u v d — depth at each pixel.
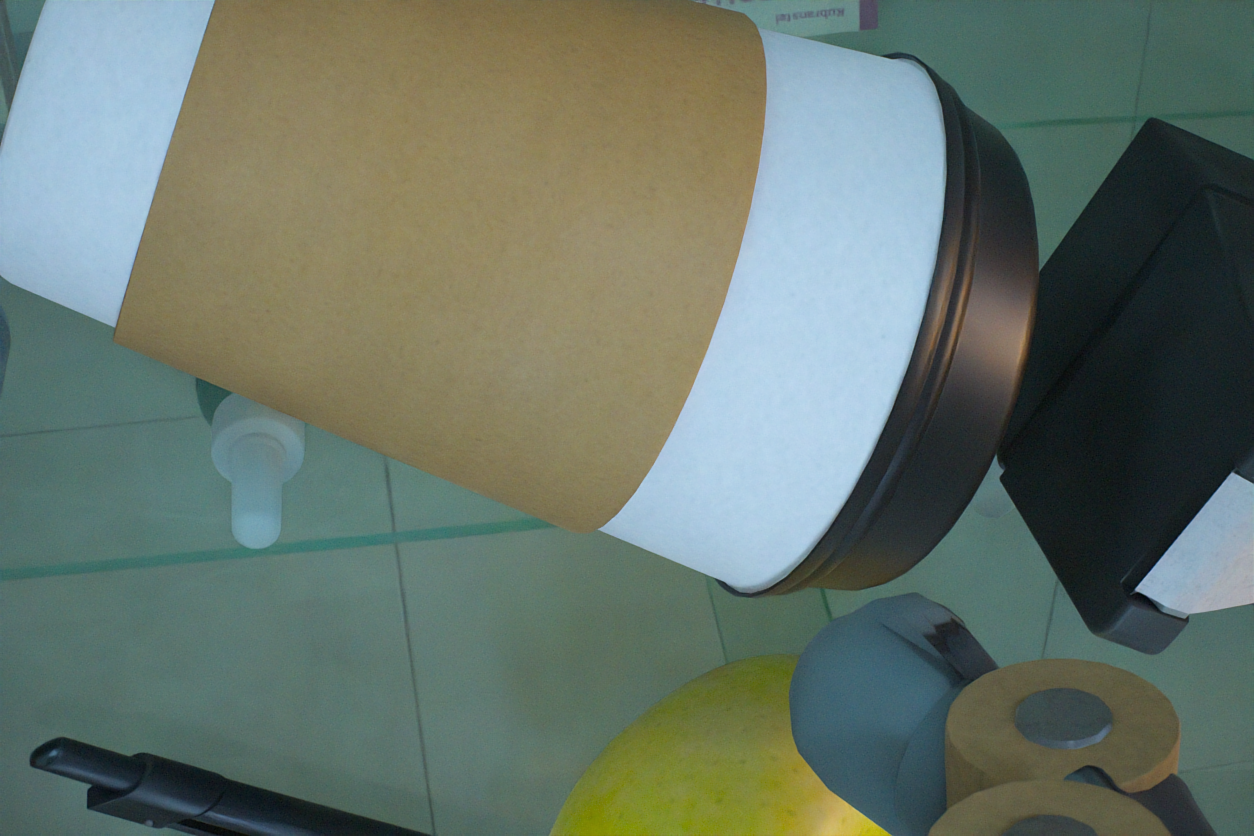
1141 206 0.244
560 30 0.192
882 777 0.128
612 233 0.187
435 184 0.184
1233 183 0.237
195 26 0.182
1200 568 0.213
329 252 0.185
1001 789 0.101
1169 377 0.224
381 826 0.316
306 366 0.193
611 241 0.187
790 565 0.208
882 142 0.198
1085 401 0.240
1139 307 0.236
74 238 0.186
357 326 0.189
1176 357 0.224
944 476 0.202
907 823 0.127
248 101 0.181
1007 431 0.257
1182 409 0.219
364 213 0.184
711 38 0.199
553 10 0.194
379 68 0.184
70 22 0.180
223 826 0.304
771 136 0.194
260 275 0.186
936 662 0.129
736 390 0.193
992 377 0.199
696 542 0.209
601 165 0.187
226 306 0.188
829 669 0.134
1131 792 0.115
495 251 0.186
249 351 0.193
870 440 0.196
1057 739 0.119
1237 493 0.208
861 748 0.129
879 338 0.193
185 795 0.299
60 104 0.180
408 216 0.184
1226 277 0.220
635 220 0.187
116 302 0.193
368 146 0.183
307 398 0.198
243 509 0.455
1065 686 0.125
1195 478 0.212
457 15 0.189
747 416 0.194
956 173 0.197
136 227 0.185
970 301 0.197
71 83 0.179
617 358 0.190
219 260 0.185
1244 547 0.212
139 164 0.182
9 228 0.187
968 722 0.122
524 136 0.186
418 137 0.184
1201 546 0.212
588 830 0.273
